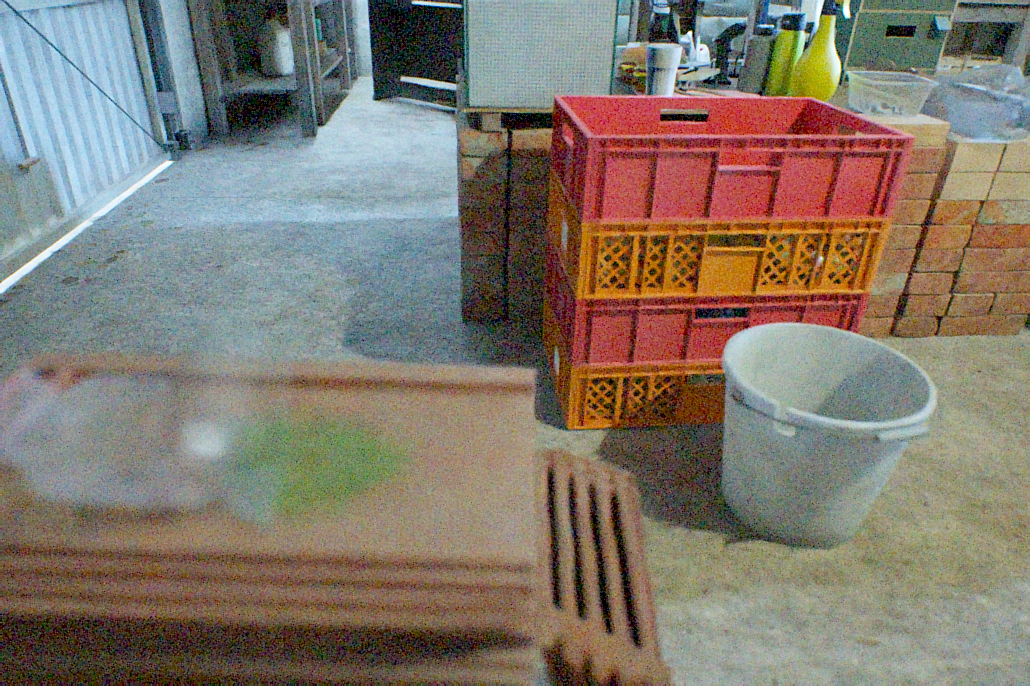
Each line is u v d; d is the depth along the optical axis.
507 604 0.378
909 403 1.185
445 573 0.403
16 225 2.185
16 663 0.395
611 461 1.402
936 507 1.305
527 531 0.436
